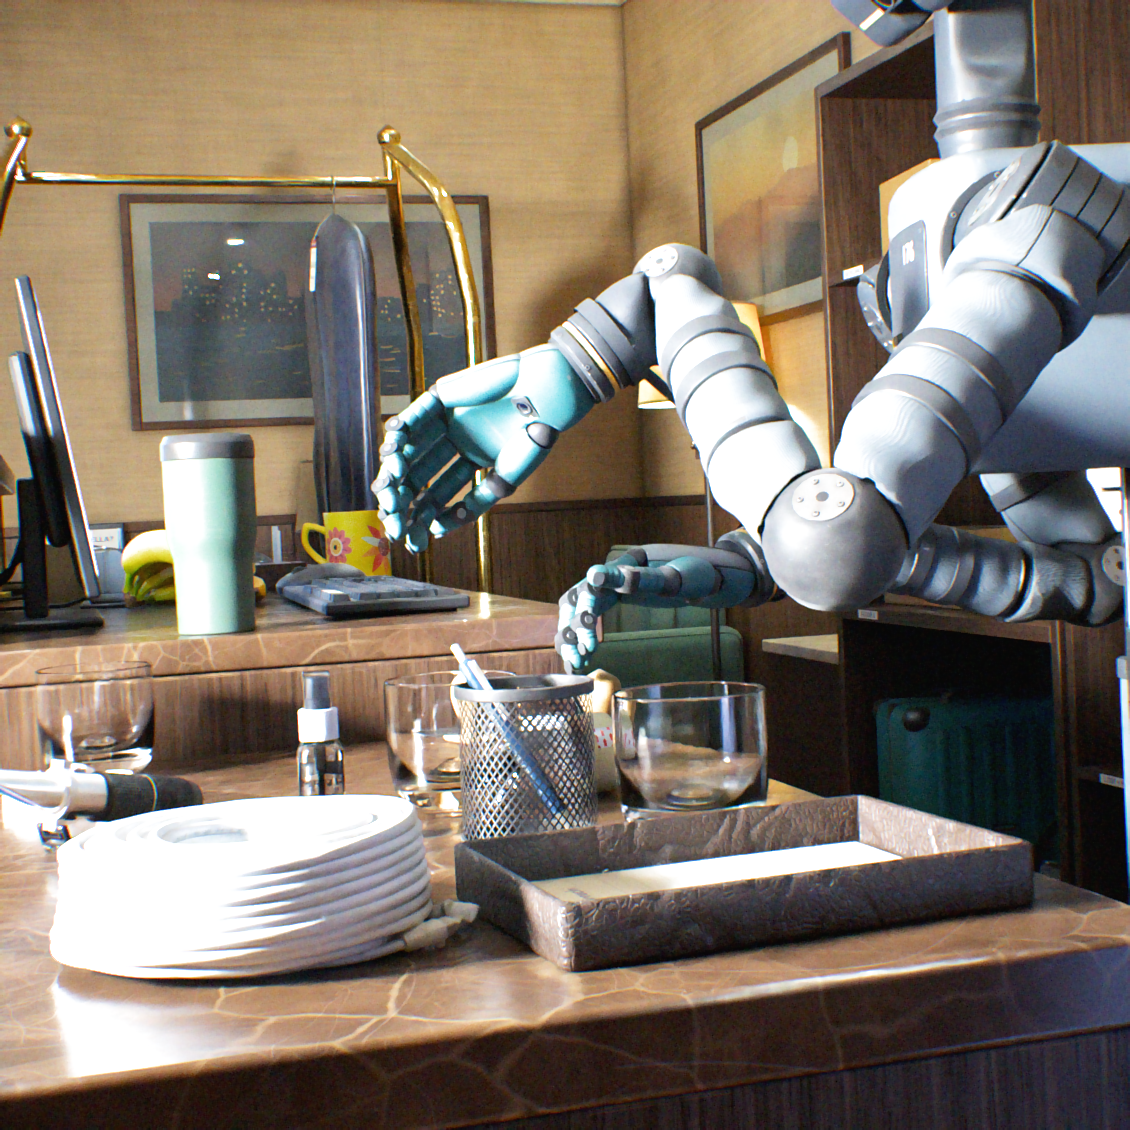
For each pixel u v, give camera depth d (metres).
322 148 5.848
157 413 5.700
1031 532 1.463
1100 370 1.191
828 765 4.103
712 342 1.097
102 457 5.665
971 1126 0.756
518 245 6.047
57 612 1.883
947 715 3.434
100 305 5.654
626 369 1.155
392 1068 0.678
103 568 2.129
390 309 5.911
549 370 1.153
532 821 0.990
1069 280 1.050
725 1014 0.717
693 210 5.576
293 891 0.758
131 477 5.693
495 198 6.020
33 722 1.466
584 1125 0.706
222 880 0.755
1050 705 3.477
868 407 1.015
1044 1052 0.766
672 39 5.669
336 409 3.769
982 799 3.448
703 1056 0.715
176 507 1.535
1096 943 0.769
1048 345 1.051
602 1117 0.708
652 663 5.198
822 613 4.797
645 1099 0.715
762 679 5.232
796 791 1.184
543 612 1.627
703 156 5.435
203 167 5.739
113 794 1.102
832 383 3.622
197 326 5.731
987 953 0.757
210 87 5.740
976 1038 0.751
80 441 5.645
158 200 5.675
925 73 3.430
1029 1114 0.764
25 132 3.665
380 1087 0.677
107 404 5.667
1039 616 1.423
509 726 0.989
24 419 1.662
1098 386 1.193
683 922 0.774
